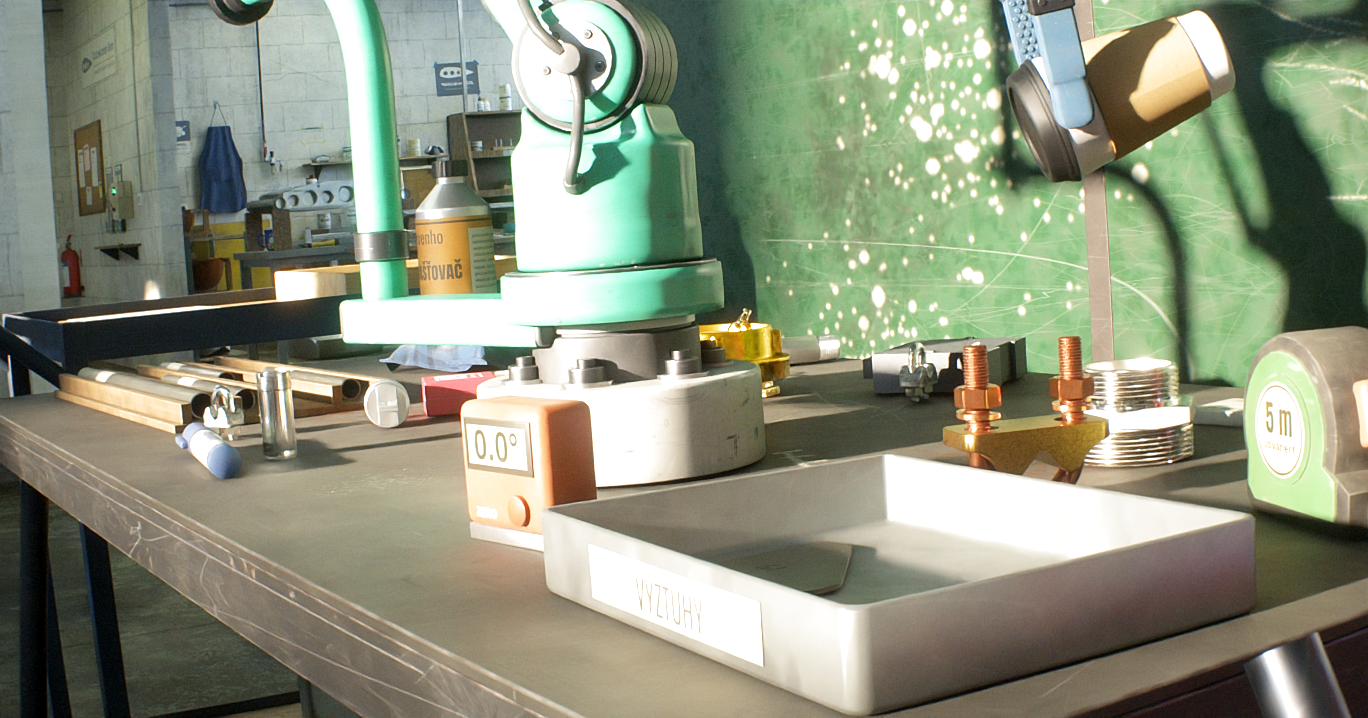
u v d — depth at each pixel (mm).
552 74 831
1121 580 467
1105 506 554
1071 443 661
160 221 10932
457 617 572
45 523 1480
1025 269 1406
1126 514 545
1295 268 1157
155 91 10872
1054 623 457
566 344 839
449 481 867
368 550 698
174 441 1103
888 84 1537
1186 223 1245
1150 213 1276
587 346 834
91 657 3712
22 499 1471
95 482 1011
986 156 1433
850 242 1611
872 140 1567
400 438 1047
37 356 2000
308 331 2175
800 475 649
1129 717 434
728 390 829
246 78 14254
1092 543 562
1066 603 458
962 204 1467
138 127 11268
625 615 544
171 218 10968
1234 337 1215
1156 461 759
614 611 552
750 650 472
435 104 15151
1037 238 1390
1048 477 756
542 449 667
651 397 807
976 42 1427
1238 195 1197
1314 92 1124
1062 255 1366
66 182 13500
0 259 6564
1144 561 471
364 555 688
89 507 1039
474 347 1441
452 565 659
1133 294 1301
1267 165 1170
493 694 504
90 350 2030
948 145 1475
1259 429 625
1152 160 1268
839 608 431
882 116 1550
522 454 673
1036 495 586
